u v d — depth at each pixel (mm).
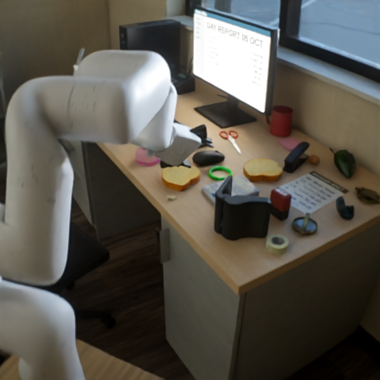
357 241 1219
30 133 488
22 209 487
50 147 498
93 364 789
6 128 502
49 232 499
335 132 1483
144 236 2257
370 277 1424
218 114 1730
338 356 1602
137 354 1627
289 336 1282
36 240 492
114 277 1995
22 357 512
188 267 1229
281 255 1035
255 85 1508
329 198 1244
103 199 2116
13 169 488
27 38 2756
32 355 500
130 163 1411
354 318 1542
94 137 533
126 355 1621
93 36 3011
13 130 490
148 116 576
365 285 1434
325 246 1078
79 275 1393
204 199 1238
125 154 1463
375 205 1215
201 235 1100
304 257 1044
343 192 1271
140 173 1358
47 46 2863
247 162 1378
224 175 1351
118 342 1674
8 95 2877
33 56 2842
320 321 1361
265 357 1265
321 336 1438
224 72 1661
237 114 1733
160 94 604
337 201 1156
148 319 1783
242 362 1197
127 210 2230
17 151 485
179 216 1168
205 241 1080
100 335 1701
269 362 1303
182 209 1196
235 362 1180
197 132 1068
